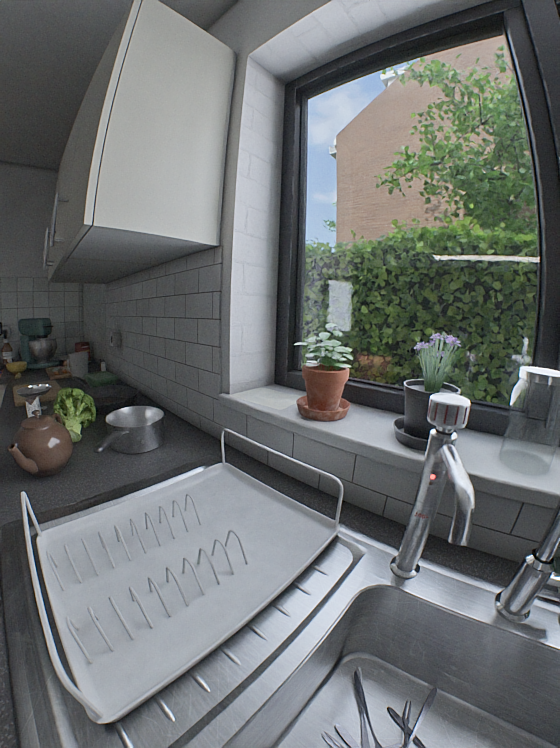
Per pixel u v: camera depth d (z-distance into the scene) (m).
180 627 0.232
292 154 0.716
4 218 1.384
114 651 0.183
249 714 0.143
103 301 1.500
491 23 0.309
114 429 0.627
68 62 0.689
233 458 0.674
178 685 0.166
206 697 0.158
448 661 0.230
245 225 0.685
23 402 0.852
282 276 0.792
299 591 0.306
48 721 0.098
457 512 0.170
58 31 0.529
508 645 0.185
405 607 0.283
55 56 0.635
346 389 0.692
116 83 0.390
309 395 0.590
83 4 0.459
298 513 0.465
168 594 0.276
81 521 0.363
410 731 0.179
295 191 0.742
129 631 0.204
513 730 0.146
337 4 0.378
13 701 0.101
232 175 0.644
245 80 0.580
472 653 0.212
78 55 0.670
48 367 1.507
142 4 0.348
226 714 0.142
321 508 0.490
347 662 0.301
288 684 0.182
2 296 1.486
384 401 0.627
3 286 1.480
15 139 1.079
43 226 1.632
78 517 0.389
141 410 0.787
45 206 1.604
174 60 0.462
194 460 0.643
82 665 0.156
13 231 1.461
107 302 1.438
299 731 0.197
